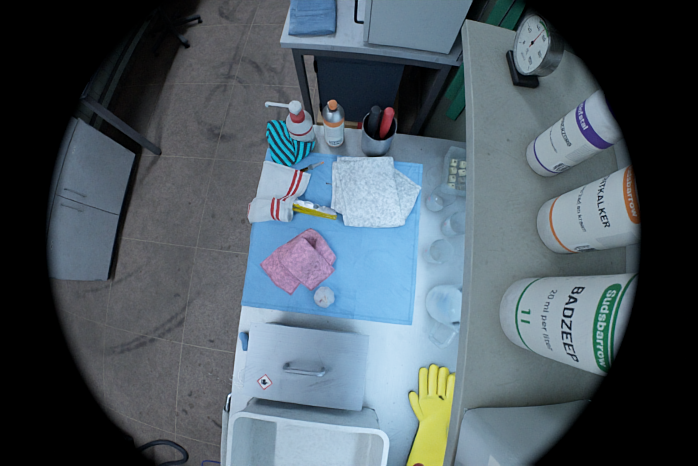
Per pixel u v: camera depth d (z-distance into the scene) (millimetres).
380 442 512
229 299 1533
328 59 1109
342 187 682
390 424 610
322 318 651
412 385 625
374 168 689
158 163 1669
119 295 1530
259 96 1745
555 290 215
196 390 1446
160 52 1825
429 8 759
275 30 1841
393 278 665
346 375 548
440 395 606
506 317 271
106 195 1403
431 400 606
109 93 1664
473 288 290
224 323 1511
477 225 301
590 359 161
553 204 277
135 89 1770
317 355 554
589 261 294
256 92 1750
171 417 1416
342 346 557
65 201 1110
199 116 1723
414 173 710
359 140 725
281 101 1738
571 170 313
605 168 315
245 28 1848
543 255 295
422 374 620
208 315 1517
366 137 630
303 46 969
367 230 684
